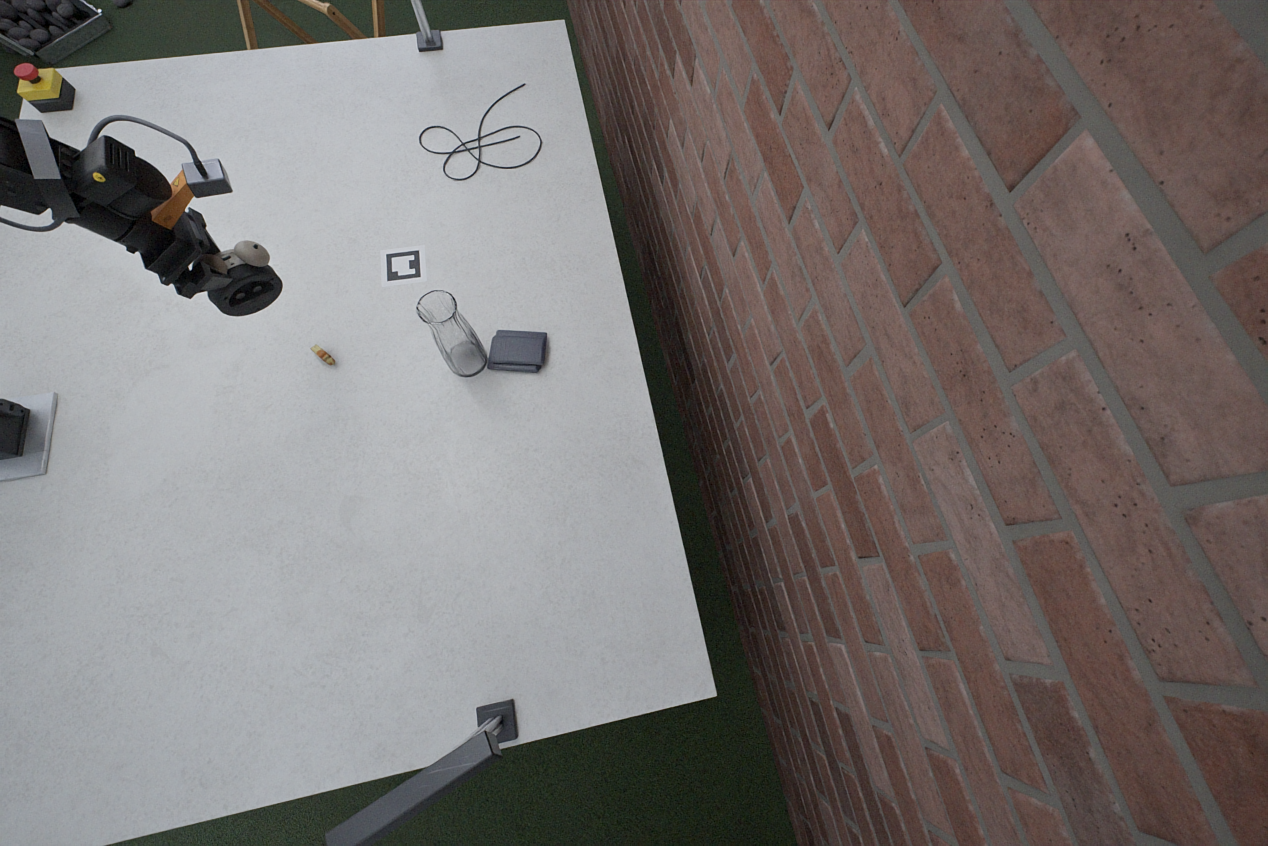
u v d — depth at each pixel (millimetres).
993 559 481
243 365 1077
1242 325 272
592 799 1475
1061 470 392
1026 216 377
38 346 1070
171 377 1062
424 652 922
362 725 882
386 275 1159
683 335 1539
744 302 982
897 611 670
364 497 1003
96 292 1115
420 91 1335
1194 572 319
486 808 1457
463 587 959
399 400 1068
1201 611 318
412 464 1028
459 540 986
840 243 623
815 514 859
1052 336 379
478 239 1201
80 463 999
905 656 674
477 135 1297
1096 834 431
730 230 971
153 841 1399
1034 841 505
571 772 1493
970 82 401
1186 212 285
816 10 574
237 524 977
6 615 911
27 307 1096
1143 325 317
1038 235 371
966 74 403
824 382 734
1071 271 354
